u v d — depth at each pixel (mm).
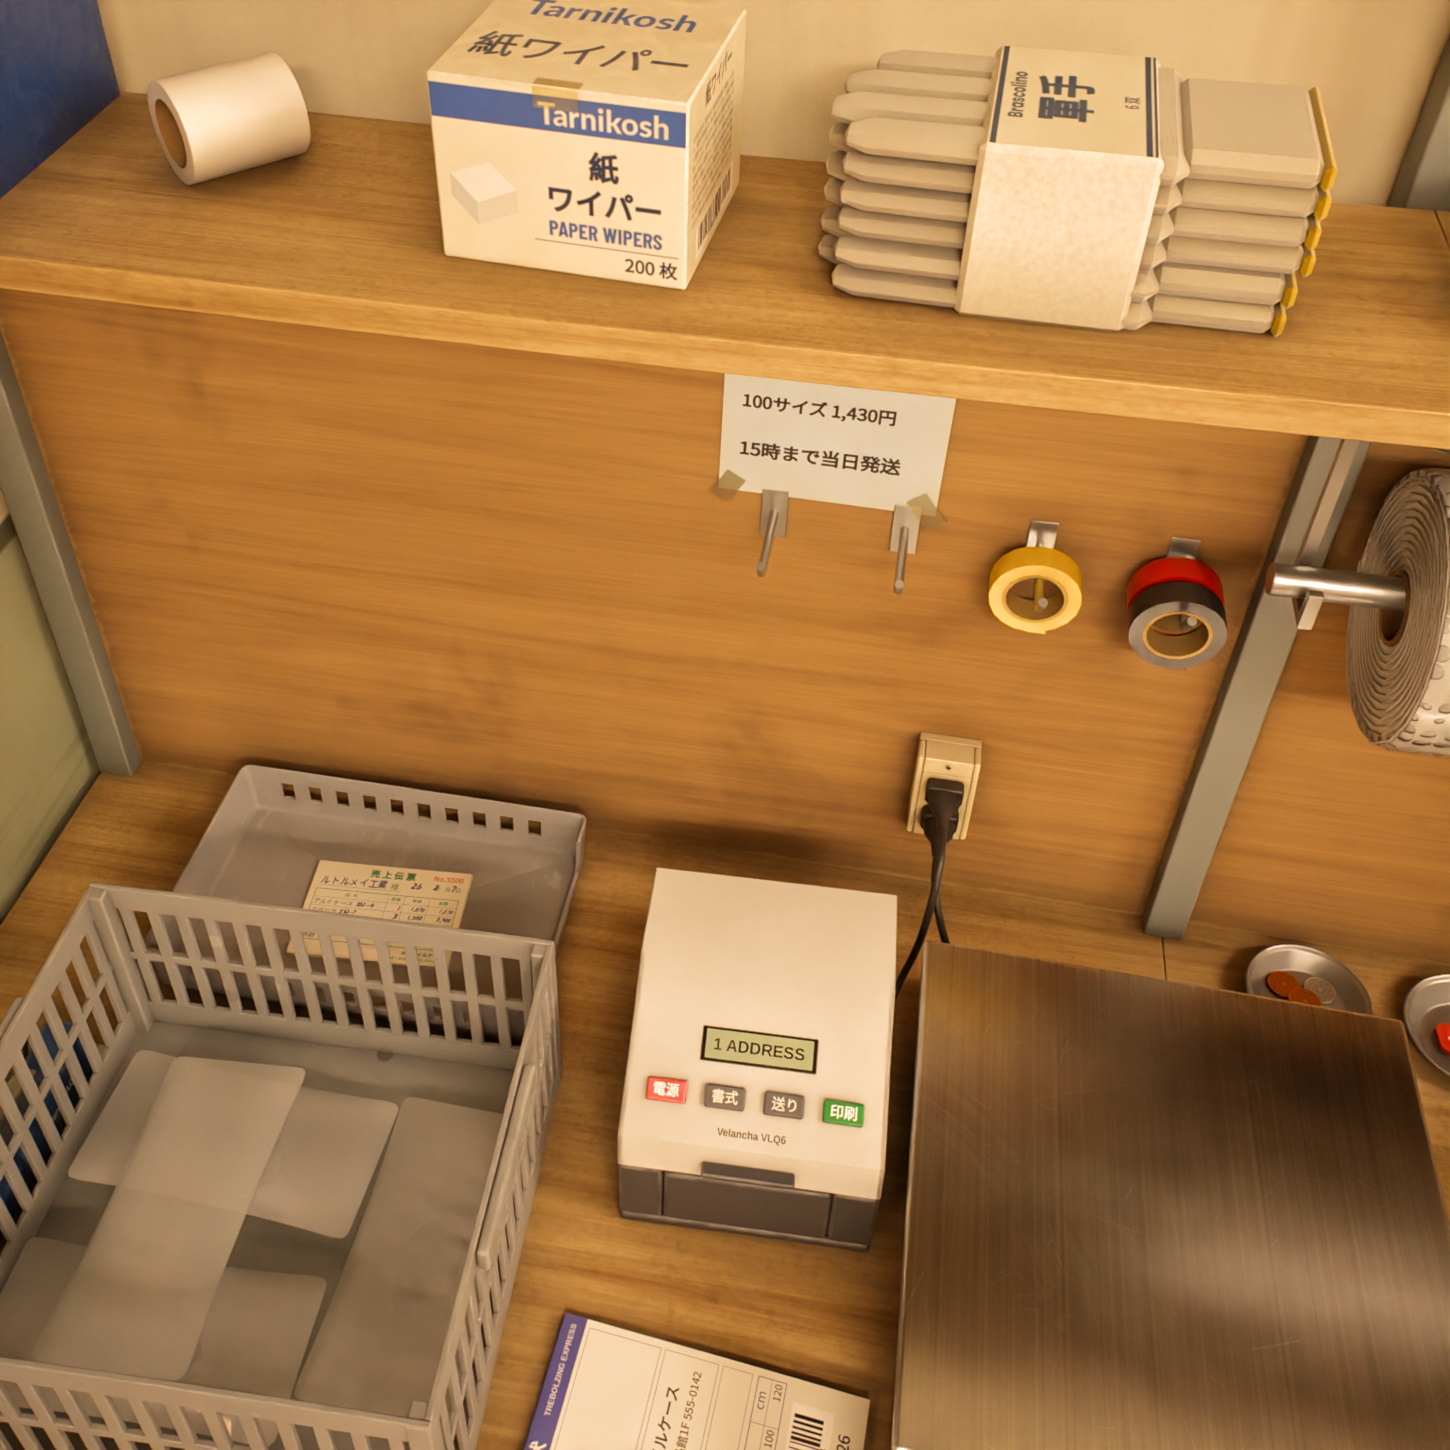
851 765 1174
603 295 728
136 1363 953
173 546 1157
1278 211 669
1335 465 826
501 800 1280
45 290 754
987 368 683
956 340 701
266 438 1070
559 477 1044
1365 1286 892
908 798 1185
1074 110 688
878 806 1198
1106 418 935
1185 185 671
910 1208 920
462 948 1017
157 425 1081
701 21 746
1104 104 693
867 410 961
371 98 904
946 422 956
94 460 1114
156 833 1275
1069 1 797
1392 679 855
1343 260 760
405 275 740
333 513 1104
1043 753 1127
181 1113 1078
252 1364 952
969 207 688
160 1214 1024
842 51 834
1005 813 1176
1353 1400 846
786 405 969
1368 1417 839
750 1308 984
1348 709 1047
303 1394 939
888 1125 1081
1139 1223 916
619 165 699
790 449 991
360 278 737
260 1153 1056
